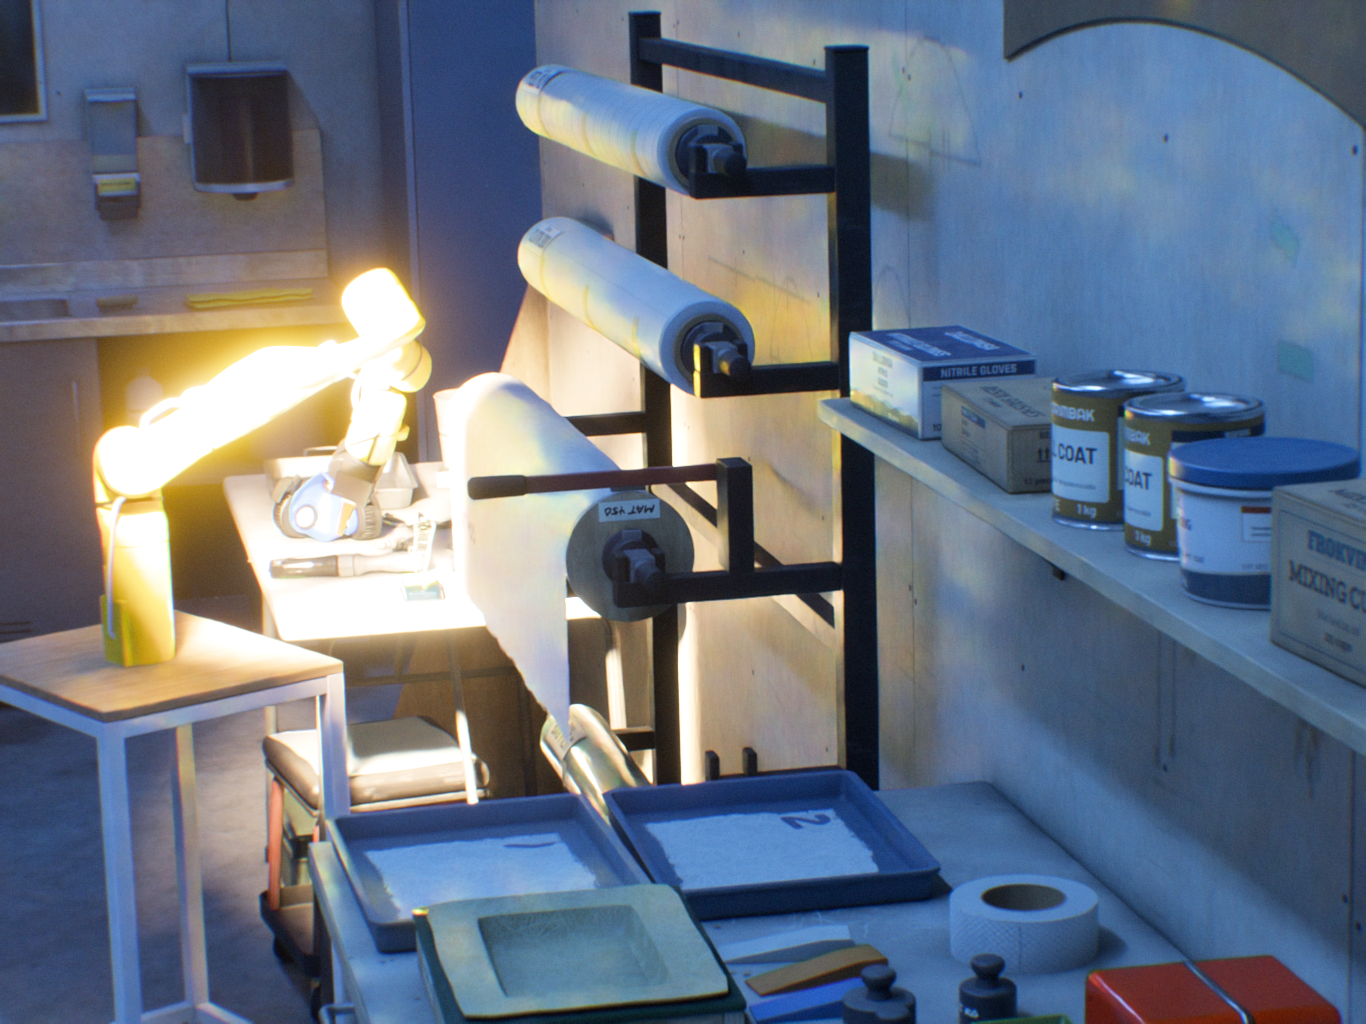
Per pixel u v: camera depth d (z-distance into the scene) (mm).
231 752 6720
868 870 3088
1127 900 2993
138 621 4379
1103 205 2924
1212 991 2345
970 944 2819
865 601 3500
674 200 4792
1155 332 2814
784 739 4332
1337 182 2408
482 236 7198
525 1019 2550
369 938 2944
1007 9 3142
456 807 3241
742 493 3449
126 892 4205
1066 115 3008
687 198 4702
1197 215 2695
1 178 7374
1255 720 2646
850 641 3505
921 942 2891
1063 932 2797
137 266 7467
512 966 2736
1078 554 2434
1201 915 2803
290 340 7585
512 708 6160
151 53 7399
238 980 5310
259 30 7444
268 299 7126
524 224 7214
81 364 6965
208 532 7632
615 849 3087
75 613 7069
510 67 7137
